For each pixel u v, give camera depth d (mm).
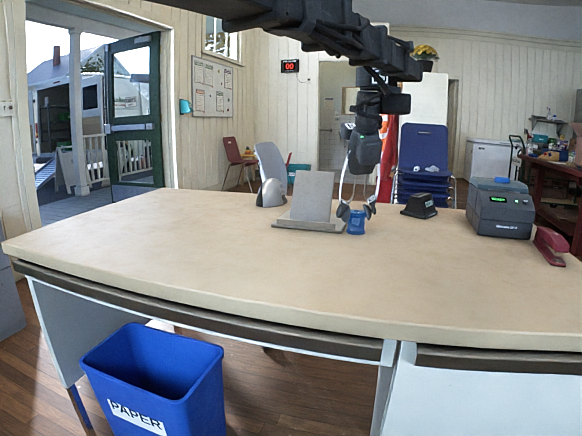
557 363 354
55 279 592
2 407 977
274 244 702
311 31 258
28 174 2028
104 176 5209
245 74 5399
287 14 221
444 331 405
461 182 6215
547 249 636
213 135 4633
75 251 633
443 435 468
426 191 2476
